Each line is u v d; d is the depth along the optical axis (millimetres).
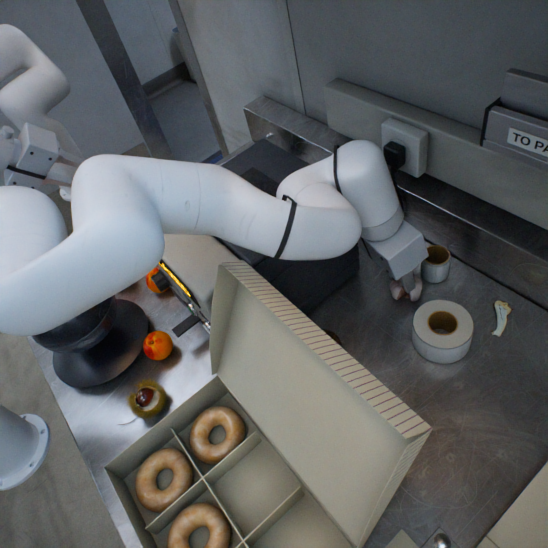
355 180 572
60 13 1965
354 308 827
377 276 862
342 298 847
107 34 2164
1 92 1034
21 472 747
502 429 644
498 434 641
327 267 794
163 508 647
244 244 534
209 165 522
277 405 611
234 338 668
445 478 620
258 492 656
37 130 859
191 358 832
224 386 752
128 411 789
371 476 498
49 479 1696
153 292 959
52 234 481
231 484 671
